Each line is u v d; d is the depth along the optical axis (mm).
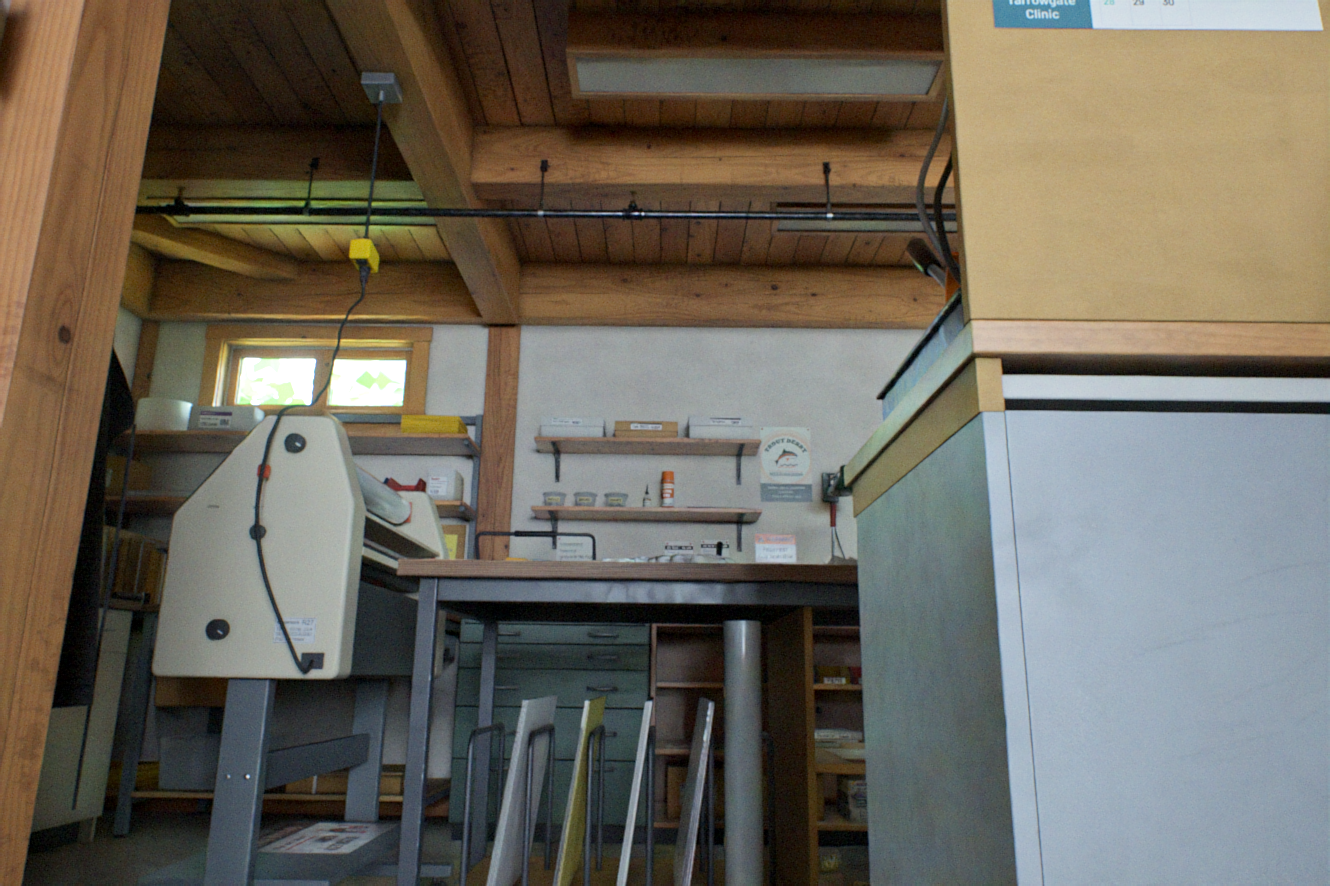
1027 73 699
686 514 4445
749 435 4486
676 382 4808
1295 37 705
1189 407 673
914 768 799
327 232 4565
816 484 4669
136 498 4290
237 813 1909
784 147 3626
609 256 4775
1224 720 588
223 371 4871
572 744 3683
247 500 2040
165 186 3669
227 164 3626
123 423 1284
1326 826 572
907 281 4819
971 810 651
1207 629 602
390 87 2811
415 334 4860
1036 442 634
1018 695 593
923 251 1206
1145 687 593
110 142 971
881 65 3043
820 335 4866
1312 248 662
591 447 4585
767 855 3437
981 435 640
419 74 2843
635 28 3004
